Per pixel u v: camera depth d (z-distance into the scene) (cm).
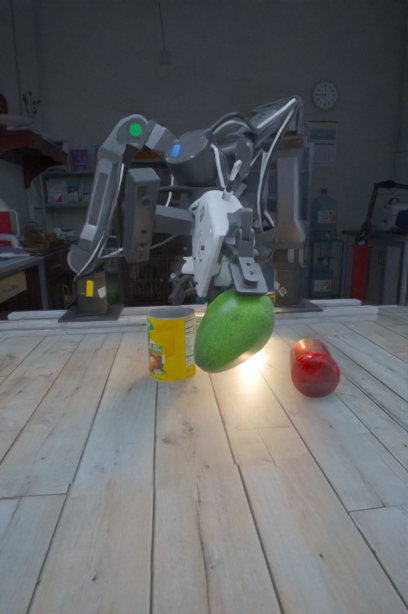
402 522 29.9
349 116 382.3
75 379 58.0
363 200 403.2
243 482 35.0
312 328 82.4
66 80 349.4
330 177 394.2
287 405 49.2
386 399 50.3
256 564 26.6
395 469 36.3
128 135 72.0
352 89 376.6
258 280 35.7
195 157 44.2
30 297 227.9
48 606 23.6
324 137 384.3
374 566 26.2
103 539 28.8
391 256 322.9
